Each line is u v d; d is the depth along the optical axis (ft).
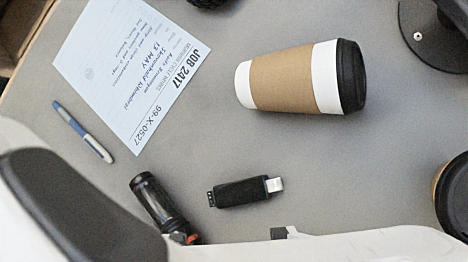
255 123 1.168
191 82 1.264
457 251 0.363
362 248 0.474
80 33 1.493
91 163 1.433
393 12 1.009
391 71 1.010
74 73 1.493
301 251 0.488
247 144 1.176
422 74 0.973
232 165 1.193
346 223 1.045
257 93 0.999
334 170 1.067
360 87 0.965
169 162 1.286
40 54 1.605
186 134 1.264
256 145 1.164
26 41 5.304
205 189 1.228
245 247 0.520
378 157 1.018
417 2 0.960
